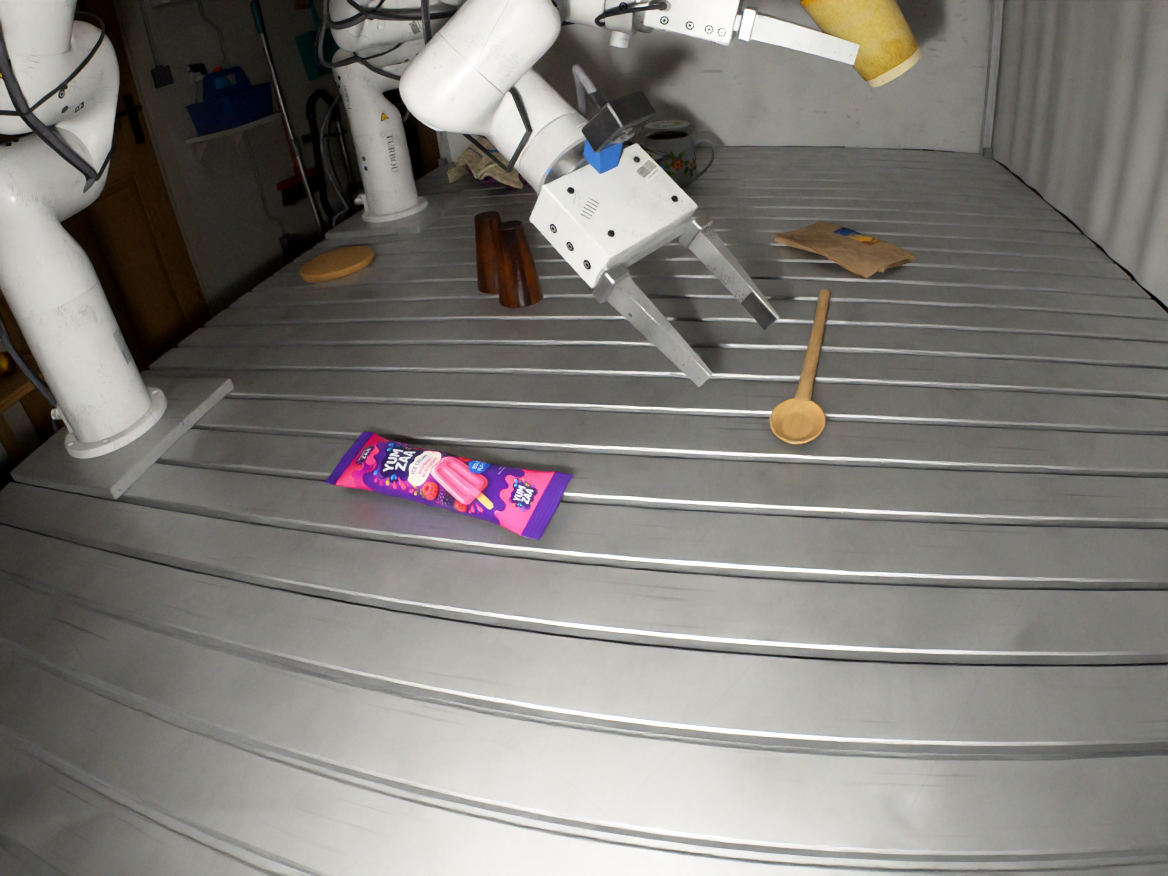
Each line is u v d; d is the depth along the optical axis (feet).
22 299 1.629
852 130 4.454
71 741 1.084
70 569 1.526
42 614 1.387
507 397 2.039
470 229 3.532
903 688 1.093
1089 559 1.260
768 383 1.966
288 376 2.320
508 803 0.996
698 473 1.655
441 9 2.566
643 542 1.476
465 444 1.883
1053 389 1.805
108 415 1.921
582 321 2.427
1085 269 2.509
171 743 1.094
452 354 2.315
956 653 1.138
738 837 0.915
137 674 1.234
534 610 1.341
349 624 1.340
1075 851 0.793
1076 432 1.620
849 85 4.283
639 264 2.844
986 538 1.359
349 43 2.461
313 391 2.203
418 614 1.404
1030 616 1.171
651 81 4.571
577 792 1.006
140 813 1.002
